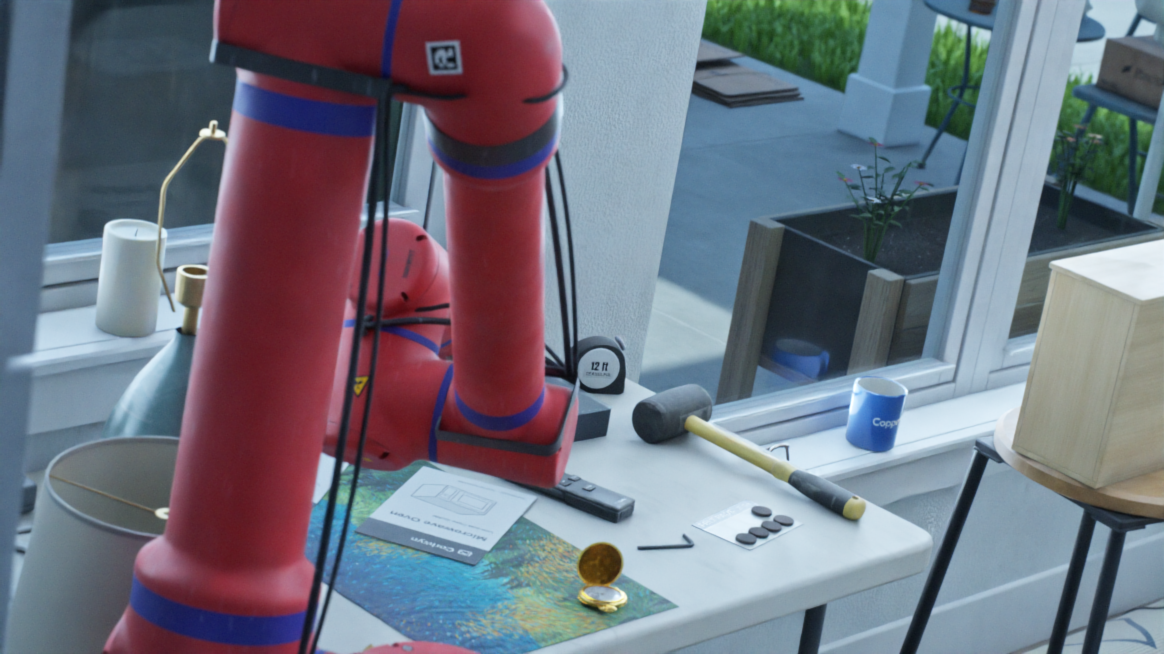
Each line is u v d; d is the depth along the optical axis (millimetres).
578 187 3436
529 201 2261
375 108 2154
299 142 2120
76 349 2924
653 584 2905
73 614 2382
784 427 4117
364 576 2804
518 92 2110
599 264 3519
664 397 3285
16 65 1460
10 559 1587
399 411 2573
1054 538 4641
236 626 2183
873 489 4152
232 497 2179
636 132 3479
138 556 2238
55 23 1475
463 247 2309
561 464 2592
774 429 4100
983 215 4314
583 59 3358
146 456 2565
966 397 4441
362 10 2091
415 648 2279
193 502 2192
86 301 3052
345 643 2657
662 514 3088
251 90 2130
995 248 4362
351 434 2566
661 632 2817
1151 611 4670
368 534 2897
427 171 3377
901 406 4126
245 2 2105
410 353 2596
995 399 4455
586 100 3389
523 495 3065
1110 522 3389
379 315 2126
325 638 2660
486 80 2095
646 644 2805
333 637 2665
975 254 4337
